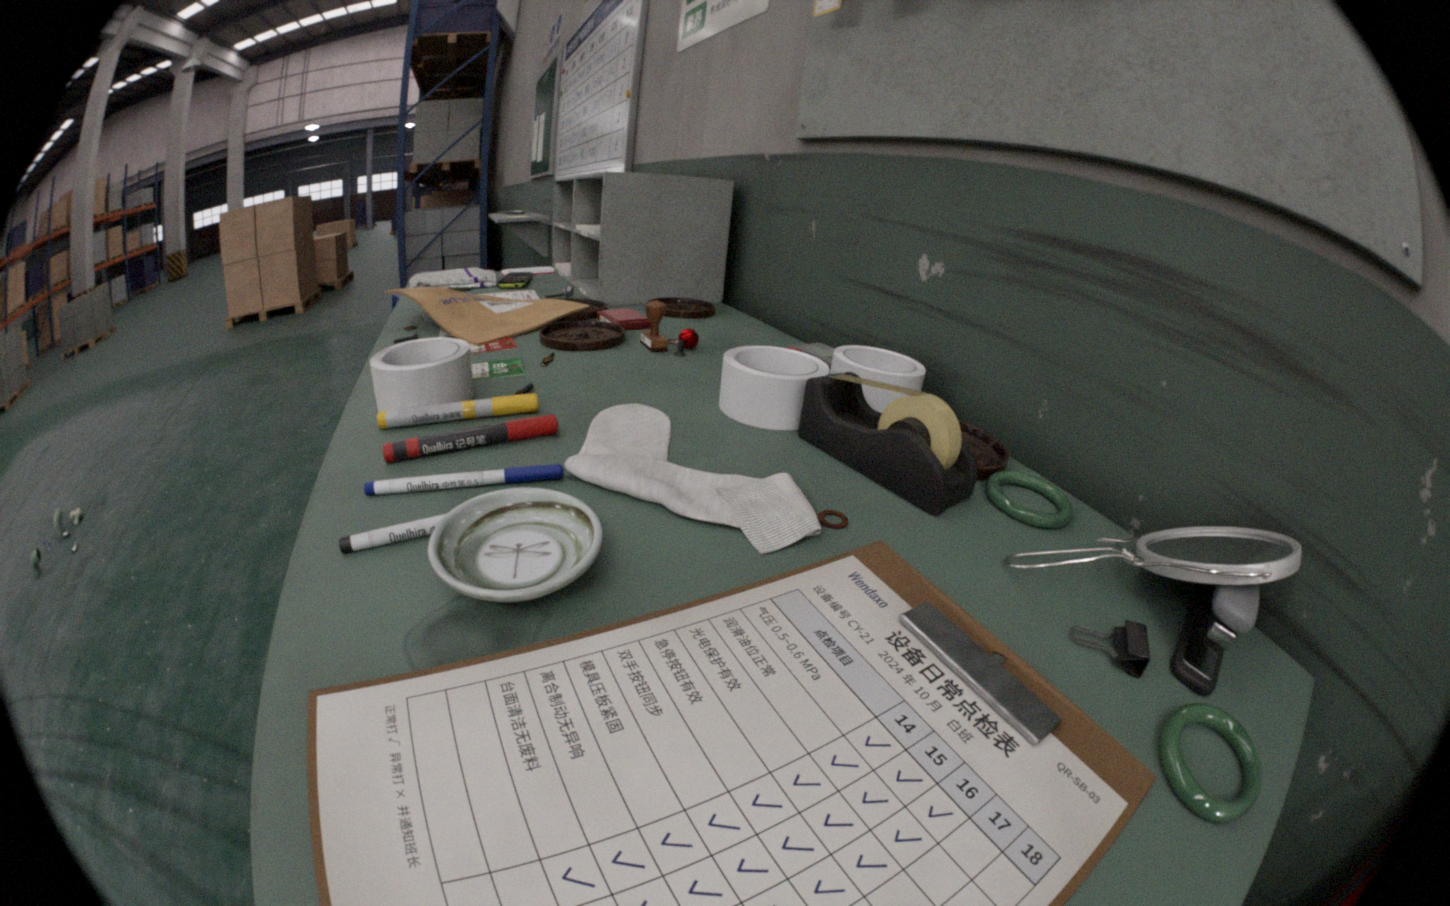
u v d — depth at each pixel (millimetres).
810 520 328
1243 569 202
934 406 366
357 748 157
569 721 192
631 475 348
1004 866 141
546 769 171
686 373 582
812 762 187
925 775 181
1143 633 238
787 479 369
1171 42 220
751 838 156
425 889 117
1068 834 149
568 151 1987
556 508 303
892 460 383
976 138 435
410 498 319
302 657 190
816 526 325
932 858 148
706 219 864
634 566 290
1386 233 109
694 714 204
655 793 169
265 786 128
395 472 345
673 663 227
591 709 199
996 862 143
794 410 464
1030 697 210
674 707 206
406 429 405
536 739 182
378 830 130
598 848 146
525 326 689
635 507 342
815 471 409
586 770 174
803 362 516
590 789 167
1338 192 142
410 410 404
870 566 305
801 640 247
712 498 356
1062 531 362
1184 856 126
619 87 1328
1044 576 310
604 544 304
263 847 105
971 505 385
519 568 264
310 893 100
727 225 888
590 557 257
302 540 262
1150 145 282
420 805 145
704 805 167
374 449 370
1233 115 203
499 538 283
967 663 230
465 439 378
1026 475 417
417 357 471
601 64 1469
